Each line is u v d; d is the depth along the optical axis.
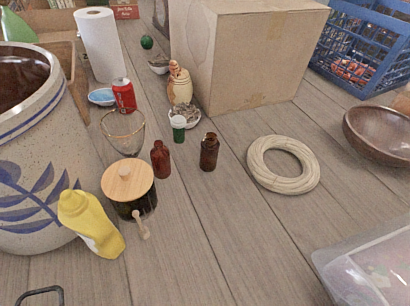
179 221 0.472
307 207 0.509
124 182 0.410
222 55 0.564
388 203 0.527
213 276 0.402
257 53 0.600
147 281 0.391
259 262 0.422
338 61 1.011
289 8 0.554
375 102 0.833
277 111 0.759
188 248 0.434
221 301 0.376
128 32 1.182
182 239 0.446
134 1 1.267
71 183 0.358
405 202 0.531
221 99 0.675
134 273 0.399
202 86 0.689
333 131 0.701
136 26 1.250
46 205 0.333
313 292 0.391
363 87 0.897
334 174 0.581
